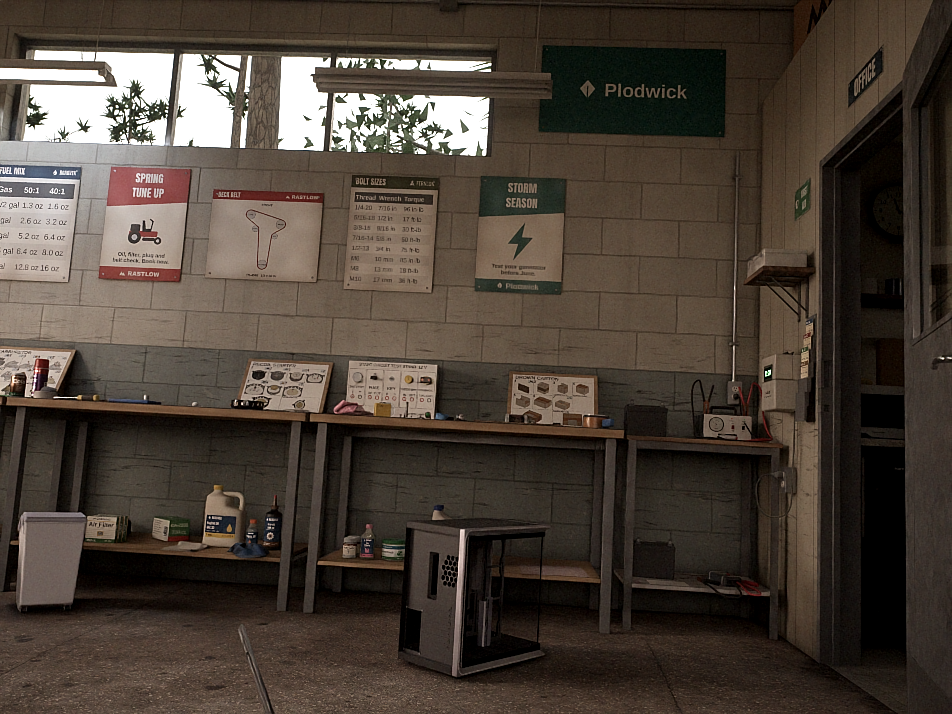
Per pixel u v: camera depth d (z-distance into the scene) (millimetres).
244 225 4368
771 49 4325
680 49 4349
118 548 3585
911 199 2341
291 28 4498
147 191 4423
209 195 4406
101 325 4350
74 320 4363
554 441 4070
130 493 4230
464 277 4269
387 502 4148
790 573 3492
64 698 2213
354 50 4541
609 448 3514
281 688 2412
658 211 4253
